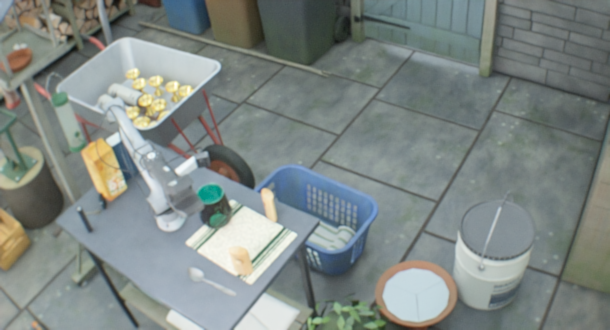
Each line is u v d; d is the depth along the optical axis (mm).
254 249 1741
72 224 1796
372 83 3812
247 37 4141
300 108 3603
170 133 2670
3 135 3375
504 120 3462
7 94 2124
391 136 3366
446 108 3575
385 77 3867
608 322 2234
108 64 3074
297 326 2062
